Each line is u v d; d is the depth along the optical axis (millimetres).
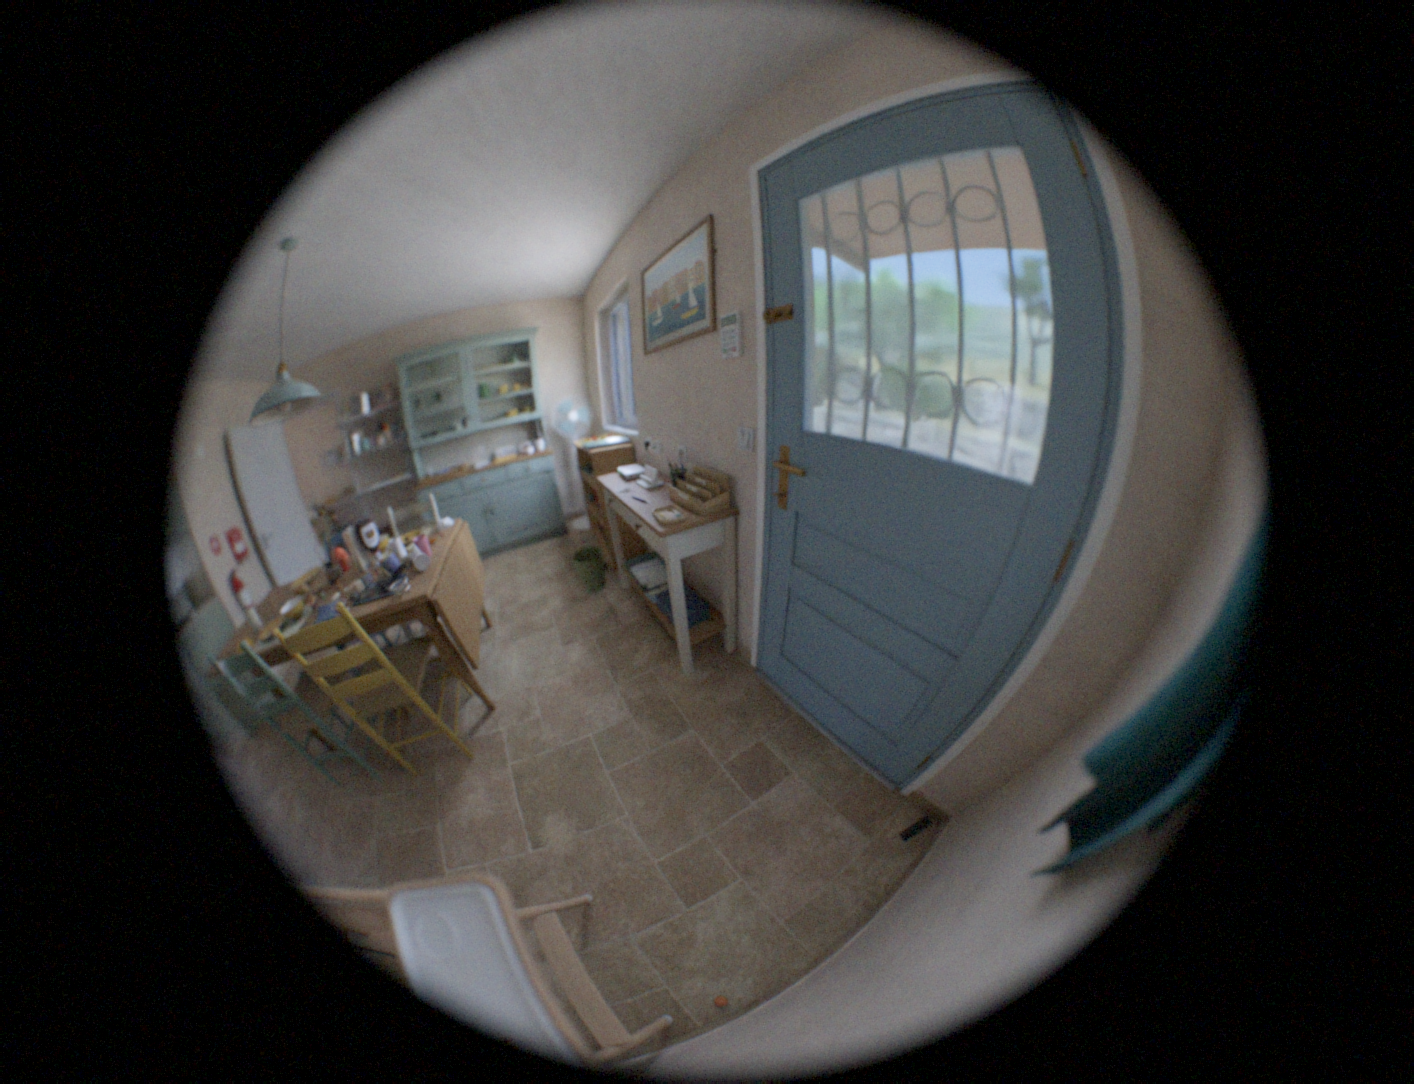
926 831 601
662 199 967
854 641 892
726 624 1476
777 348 817
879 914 352
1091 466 272
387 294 932
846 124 281
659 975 247
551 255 1446
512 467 2377
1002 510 449
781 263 677
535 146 434
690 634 1427
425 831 467
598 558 1998
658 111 406
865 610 823
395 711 913
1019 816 269
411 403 1806
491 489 2318
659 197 978
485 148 329
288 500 1026
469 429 2113
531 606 1889
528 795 779
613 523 1885
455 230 747
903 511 653
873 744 885
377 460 1776
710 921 438
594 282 2053
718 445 1223
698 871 604
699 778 940
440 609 818
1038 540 391
